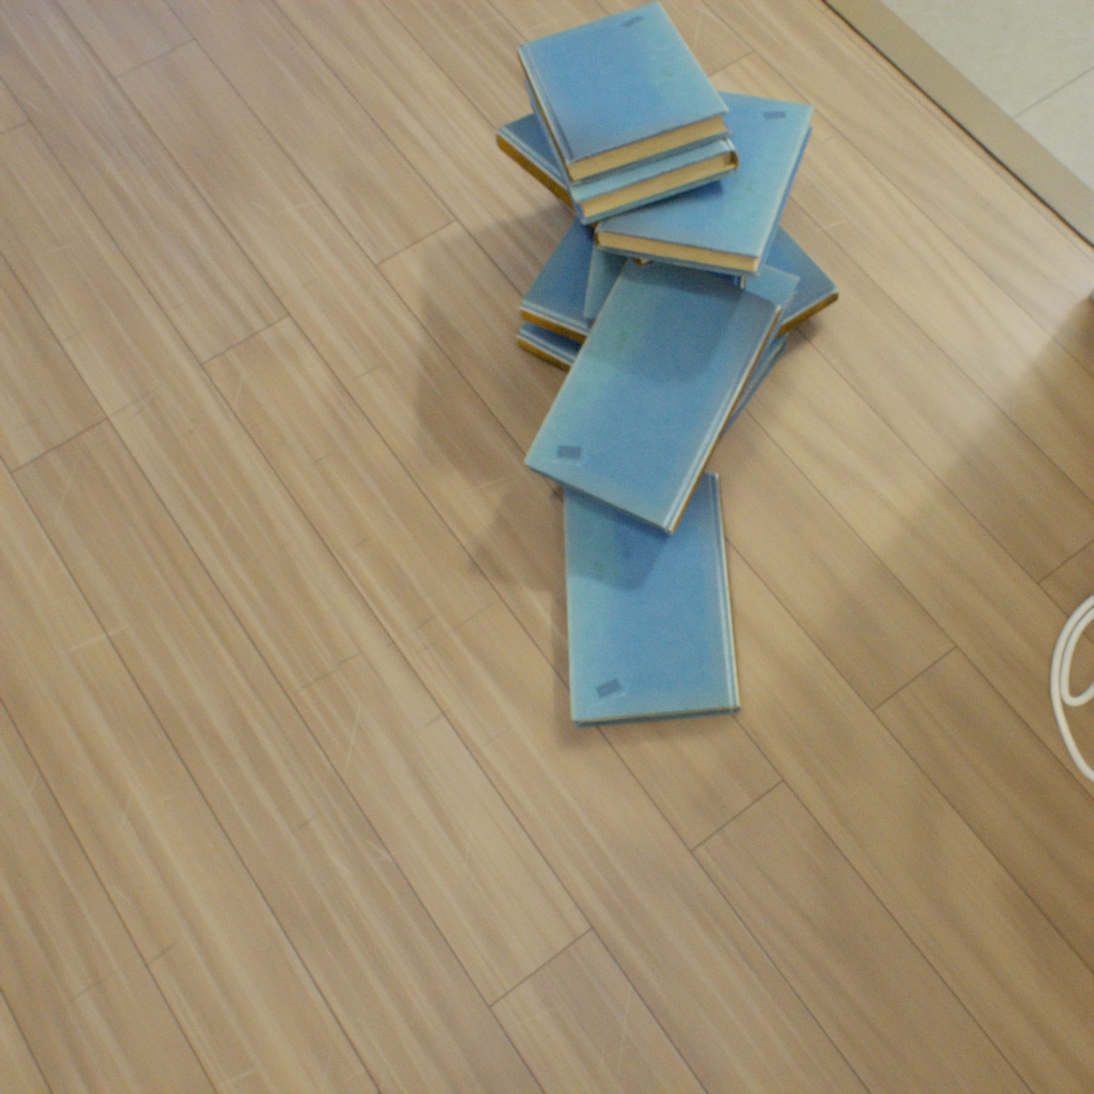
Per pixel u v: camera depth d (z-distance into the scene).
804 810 0.847
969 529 0.938
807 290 0.978
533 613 0.905
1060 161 1.085
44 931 0.808
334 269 1.032
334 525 0.933
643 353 0.887
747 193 0.874
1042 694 0.884
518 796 0.849
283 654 0.890
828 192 1.072
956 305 1.024
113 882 0.822
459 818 0.842
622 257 0.938
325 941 0.808
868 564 0.925
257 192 1.065
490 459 0.958
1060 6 1.168
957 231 1.056
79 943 0.805
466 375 0.990
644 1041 0.784
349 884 0.823
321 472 0.952
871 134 1.100
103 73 1.119
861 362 1.000
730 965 0.804
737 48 1.141
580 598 0.888
